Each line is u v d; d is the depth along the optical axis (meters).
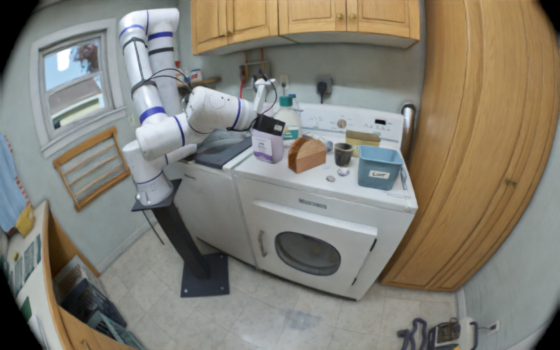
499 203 0.477
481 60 0.317
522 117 0.287
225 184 0.838
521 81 0.226
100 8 0.473
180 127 0.438
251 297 1.060
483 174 0.488
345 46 0.978
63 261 0.556
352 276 0.751
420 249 0.798
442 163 0.599
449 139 0.549
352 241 0.638
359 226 0.622
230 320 0.896
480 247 0.609
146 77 0.394
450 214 0.638
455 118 0.497
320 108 1.072
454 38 0.399
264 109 0.687
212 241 1.281
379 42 0.806
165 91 0.616
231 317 0.916
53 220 0.535
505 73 0.269
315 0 0.650
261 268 1.161
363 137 0.783
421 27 0.698
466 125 0.458
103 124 0.959
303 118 1.123
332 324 0.872
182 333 0.748
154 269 1.151
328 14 0.672
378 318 0.855
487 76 0.328
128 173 1.255
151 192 0.685
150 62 0.532
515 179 0.391
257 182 0.740
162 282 1.063
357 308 0.948
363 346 0.705
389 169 0.546
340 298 1.032
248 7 0.774
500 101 0.334
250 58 1.265
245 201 0.837
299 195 0.683
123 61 0.956
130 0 0.689
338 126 1.039
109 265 1.045
